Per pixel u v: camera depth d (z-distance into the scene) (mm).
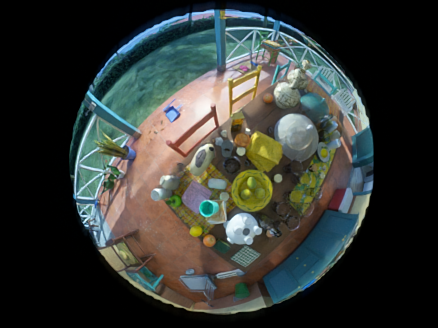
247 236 476
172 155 1481
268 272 1108
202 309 526
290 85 557
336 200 1158
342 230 599
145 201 1366
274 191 649
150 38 1706
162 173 1437
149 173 1440
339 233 618
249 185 611
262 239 593
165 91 1700
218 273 1144
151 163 1467
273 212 625
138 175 1437
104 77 1379
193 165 567
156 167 1454
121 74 2157
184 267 1165
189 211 636
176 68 1882
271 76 1753
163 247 1232
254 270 1141
